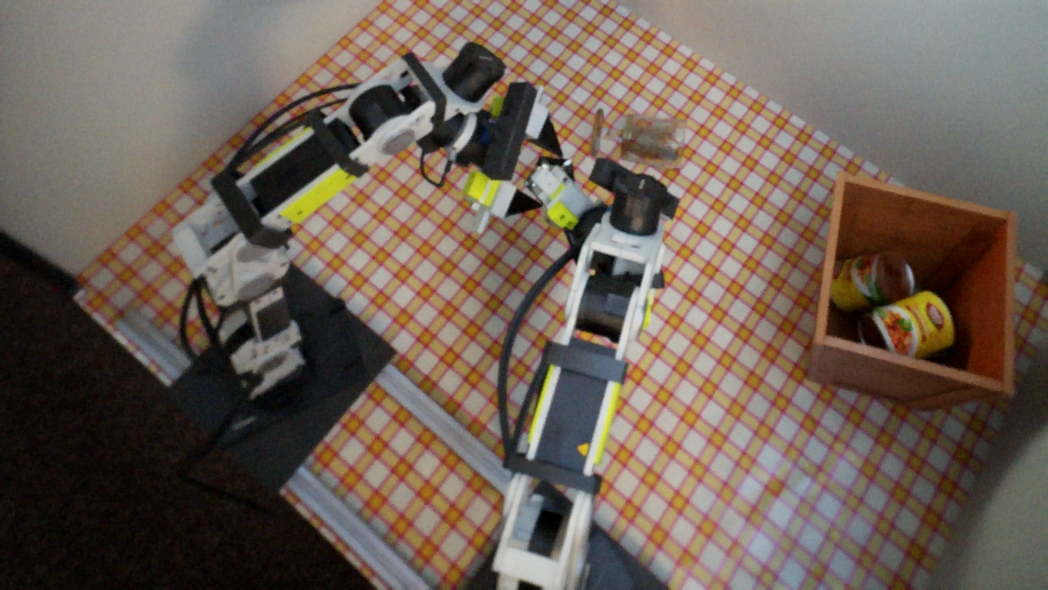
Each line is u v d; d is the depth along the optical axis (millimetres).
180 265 1545
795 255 1576
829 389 1464
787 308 1528
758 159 1668
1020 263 1581
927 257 1432
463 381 1456
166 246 1561
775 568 1337
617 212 1073
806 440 1425
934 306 1308
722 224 1601
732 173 1652
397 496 1373
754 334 1505
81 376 2176
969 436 1435
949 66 1346
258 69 1630
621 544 1347
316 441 1376
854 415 1445
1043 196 1426
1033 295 1553
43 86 1288
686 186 1637
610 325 993
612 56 1775
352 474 1387
